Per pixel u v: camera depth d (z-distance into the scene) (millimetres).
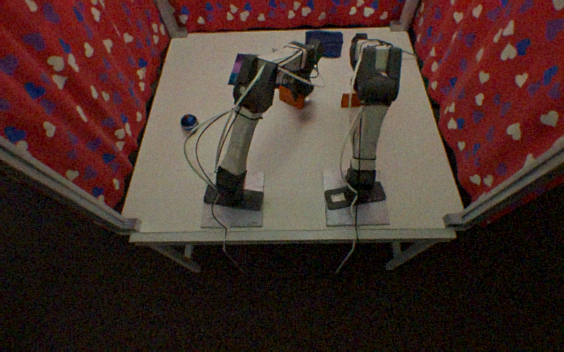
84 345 1498
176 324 1532
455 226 900
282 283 1614
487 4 830
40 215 1857
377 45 706
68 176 778
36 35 667
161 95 1220
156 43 1301
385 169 1017
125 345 1492
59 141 728
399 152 1048
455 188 973
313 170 1024
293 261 1670
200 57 1327
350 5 1317
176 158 1066
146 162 1061
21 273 1684
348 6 1318
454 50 988
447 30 1037
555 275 1590
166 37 1359
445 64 1044
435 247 1683
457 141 1010
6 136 610
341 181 985
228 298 1585
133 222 912
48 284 1650
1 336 1530
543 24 651
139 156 1075
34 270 1690
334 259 1668
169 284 1630
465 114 940
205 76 1266
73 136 785
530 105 688
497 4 806
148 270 1670
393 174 1006
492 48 798
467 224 877
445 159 1029
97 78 887
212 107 1179
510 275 1597
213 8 1318
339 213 930
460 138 992
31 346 1503
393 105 1155
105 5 944
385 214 924
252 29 1550
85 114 845
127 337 1509
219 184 900
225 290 1605
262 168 1034
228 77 1259
